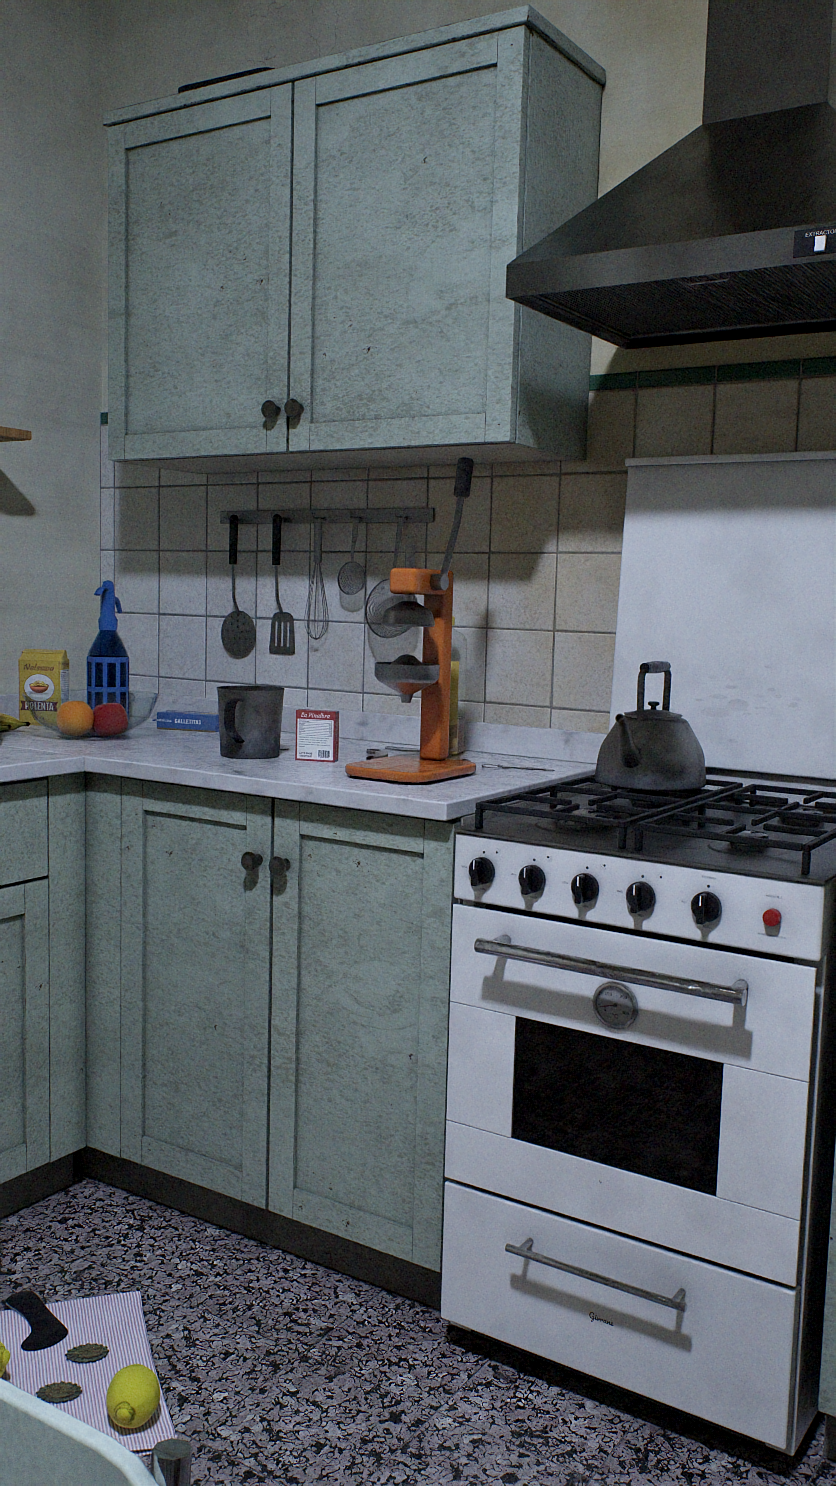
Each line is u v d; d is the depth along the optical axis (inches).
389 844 80.89
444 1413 73.92
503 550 100.59
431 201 88.46
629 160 92.76
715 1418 69.99
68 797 94.23
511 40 83.88
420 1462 69.70
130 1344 79.01
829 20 76.34
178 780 88.74
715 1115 89.82
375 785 83.04
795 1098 66.10
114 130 103.49
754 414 89.01
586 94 91.14
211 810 88.89
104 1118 97.47
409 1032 81.60
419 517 104.19
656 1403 73.36
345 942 83.82
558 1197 74.25
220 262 99.03
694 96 89.82
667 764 82.48
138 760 91.93
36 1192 97.88
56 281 117.63
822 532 85.08
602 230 76.62
